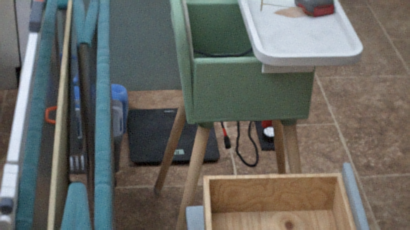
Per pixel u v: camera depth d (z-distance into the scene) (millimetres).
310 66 1721
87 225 1317
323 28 1806
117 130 2576
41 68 1728
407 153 2605
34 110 1591
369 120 2762
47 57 1775
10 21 2682
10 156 1343
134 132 2612
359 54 1684
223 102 1769
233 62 1711
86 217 1333
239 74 1730
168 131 2624
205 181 1548
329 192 1589
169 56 2794
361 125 2734
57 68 2142
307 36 1770
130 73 2818
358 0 3578
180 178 2458
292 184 1572
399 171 2521
